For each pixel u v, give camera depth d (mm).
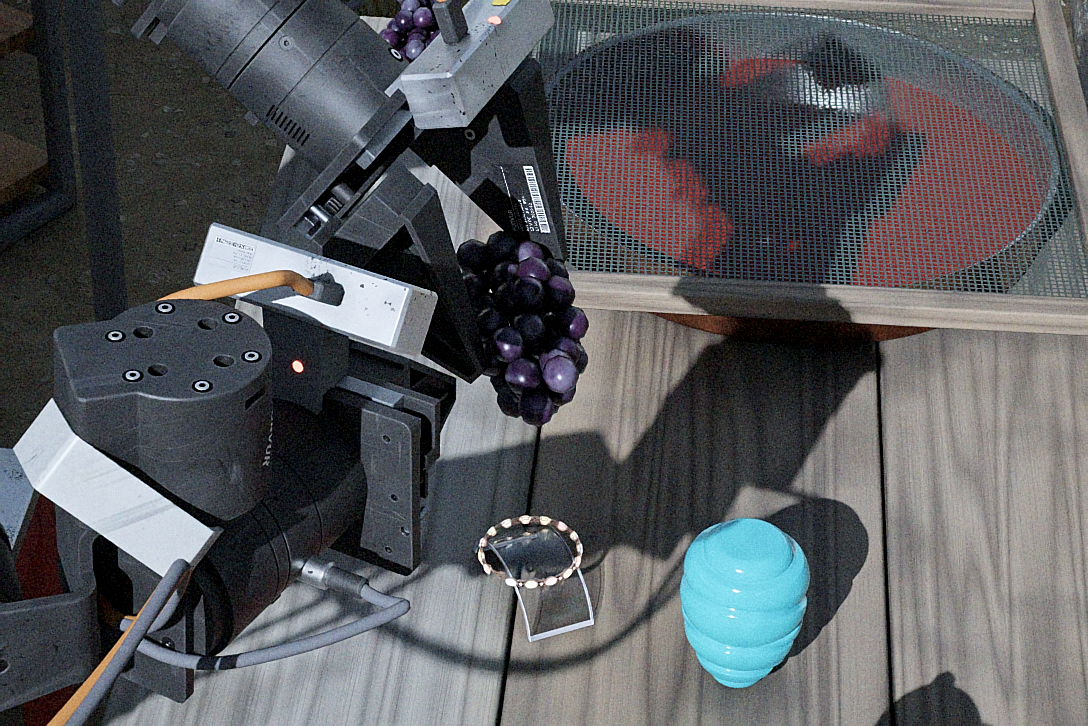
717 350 1642
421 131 1049
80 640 862
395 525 952
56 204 3067
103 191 2237
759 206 1688
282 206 1765
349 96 1042
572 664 1397
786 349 1645
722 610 1327
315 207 1049
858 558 1477
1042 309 1586
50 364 2835
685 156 1737
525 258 1113
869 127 1776
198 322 860
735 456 1552
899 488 1532
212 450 839
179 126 3260
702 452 1554
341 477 933
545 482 1526
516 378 1052
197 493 847
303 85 1041
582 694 1378
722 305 1590
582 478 1530
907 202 1698
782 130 1769
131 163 3184
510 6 1024
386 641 1407
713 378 1617
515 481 1525
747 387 1610
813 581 1460
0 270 2983
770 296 1588
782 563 1326
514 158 1107
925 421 1588
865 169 1730
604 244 1645
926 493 1529
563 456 1547
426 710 1364
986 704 1382
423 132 1120
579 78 1855
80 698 802
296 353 930
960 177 1726
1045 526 1507
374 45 1055
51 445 836
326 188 1037
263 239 929
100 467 831
